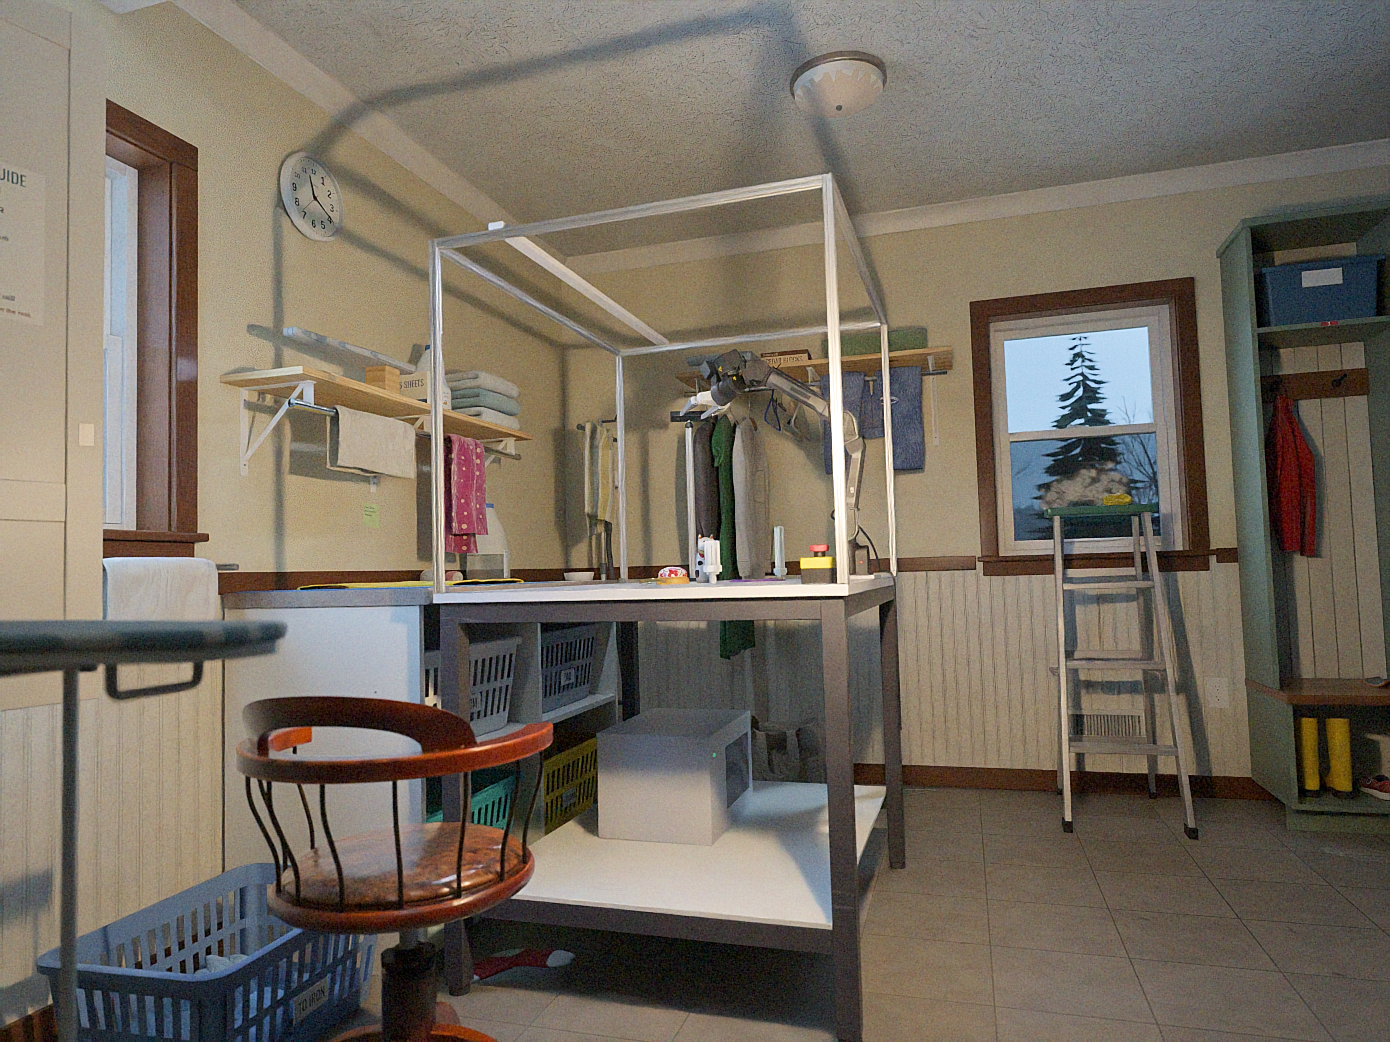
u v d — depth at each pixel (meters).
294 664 2.148
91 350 1.603
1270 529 3.219
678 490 4.033
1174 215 3.472
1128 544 3.569
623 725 2.396
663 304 4.093
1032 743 3.544
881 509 3.759
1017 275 3.637
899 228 3.776
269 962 1.607
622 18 2.398
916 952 2.084
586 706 2.932
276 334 2.447
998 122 3.023
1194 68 2.725
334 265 2.690
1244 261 3.118
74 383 1.575
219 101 2.290
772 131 3.040
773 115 2.933
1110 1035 1.696
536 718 2.605
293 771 1.278
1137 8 2.420
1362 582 3.211
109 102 1.967
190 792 2.114
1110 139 3.169
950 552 3.668
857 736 3.749
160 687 0.796
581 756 2.970
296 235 2.539
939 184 3.502
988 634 3.611
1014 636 3.581
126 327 2.114
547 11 2.359
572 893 1.887
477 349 3.478
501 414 3.157
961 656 3.638
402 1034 1.468
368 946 1.976
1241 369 3.204
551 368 4.110
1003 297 3.649
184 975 1.488
